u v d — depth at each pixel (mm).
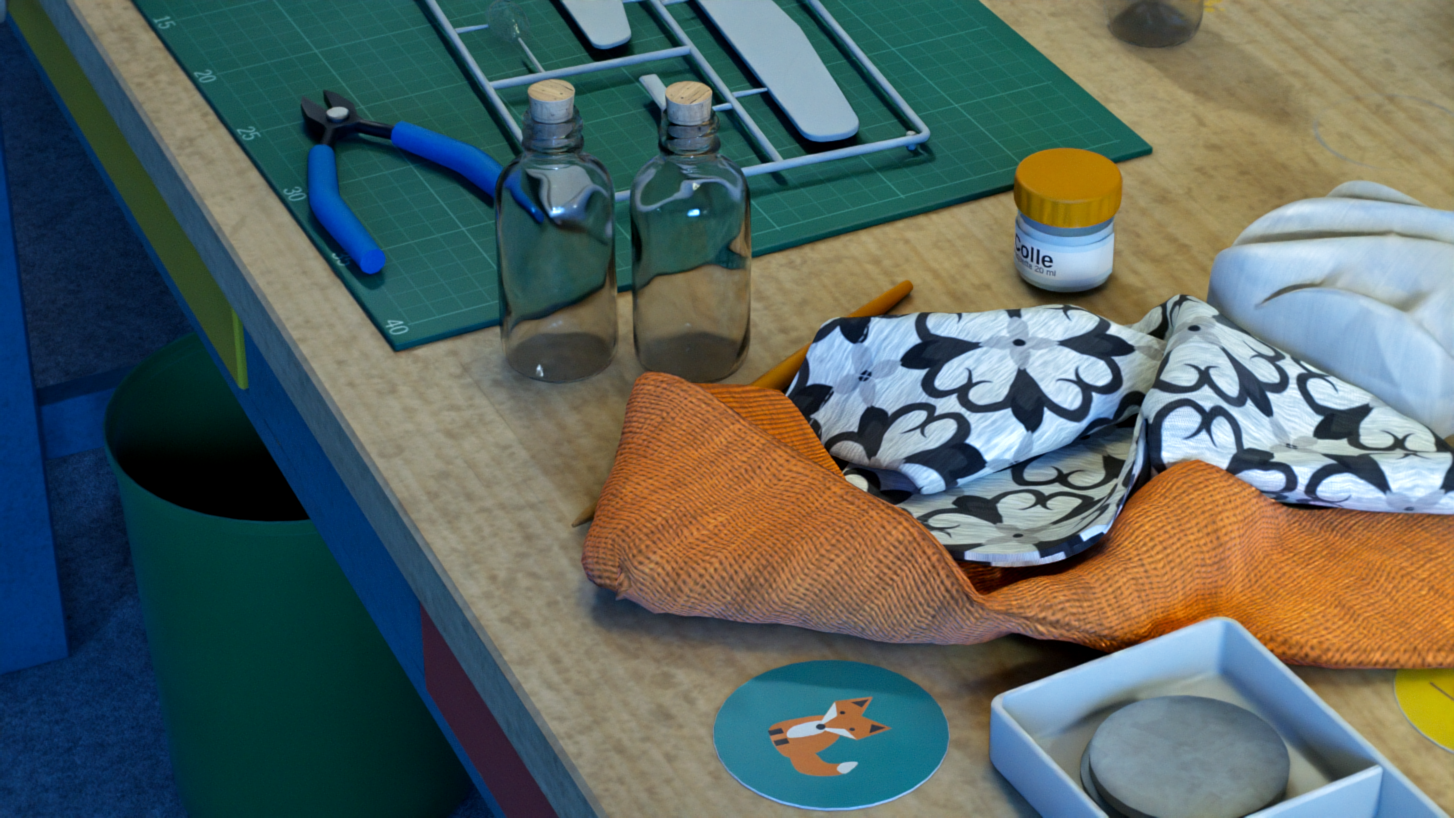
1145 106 1365
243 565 1995
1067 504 1123
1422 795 995
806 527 1087
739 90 1369
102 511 2432
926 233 1288
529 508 1148
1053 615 1059
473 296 1248
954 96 1365
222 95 1368
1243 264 1187
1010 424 1140
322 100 1364
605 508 1108
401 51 1396
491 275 1259
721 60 1389
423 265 1265
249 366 1419
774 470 1114
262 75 1381
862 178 1314
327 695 2052
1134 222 1294
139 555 2053
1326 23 1421
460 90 1370
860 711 1061
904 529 1079
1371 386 1165
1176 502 1088
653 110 1356
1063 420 1146
